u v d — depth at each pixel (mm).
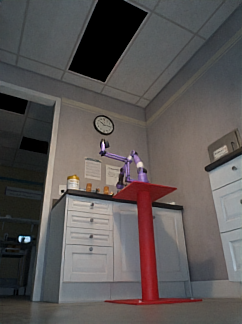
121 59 3198
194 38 2941
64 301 1935
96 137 3395
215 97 2681
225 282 2121
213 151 2536
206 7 2605
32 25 2753
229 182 1666
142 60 3221
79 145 3215
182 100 3210
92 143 3323
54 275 2103
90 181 3071
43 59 3173
